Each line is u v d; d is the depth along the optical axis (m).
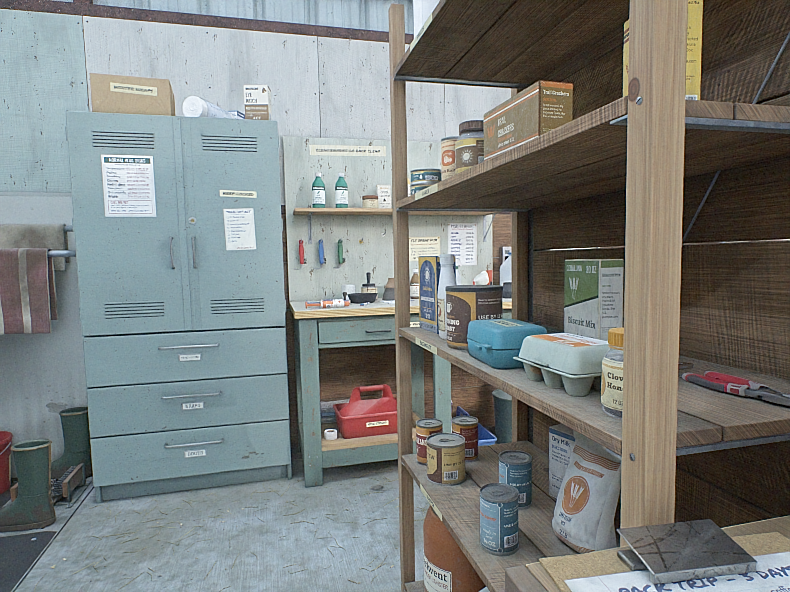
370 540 2.079
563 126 0.630
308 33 2.959
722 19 0.885
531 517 1.136
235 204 2.478
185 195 2.419
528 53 1.269
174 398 2.442
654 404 0.511
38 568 1.933
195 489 2.581
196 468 2.529
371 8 3.096
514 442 1.596
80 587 1.814
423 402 3.216
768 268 0.822
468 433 1.442
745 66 0.847
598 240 1.239
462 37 1.169
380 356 3.221
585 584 0.396
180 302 2.451
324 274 3.073
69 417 2.680
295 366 3.053
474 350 0.995
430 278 1.373
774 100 0.802
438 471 1.303
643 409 0.514
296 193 2.995
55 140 2.684
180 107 2.821
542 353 0.771
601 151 0.707
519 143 0.851
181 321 2.458
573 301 1.033
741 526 0.482
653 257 0.497
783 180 0.794
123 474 2.447
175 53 2.794
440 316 1.256
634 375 0.524
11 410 2.725
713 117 0.547
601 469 0.994
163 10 2.820
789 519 0.493
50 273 2.506
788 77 0.779
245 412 2.568
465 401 3.392
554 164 0.800
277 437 2.618
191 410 2.502
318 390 2.548
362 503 2.396
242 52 2.879
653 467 0.516
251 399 2.570
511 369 0.902
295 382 3.100
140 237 2.385
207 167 2.434
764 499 0.845
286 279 3.039
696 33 0.629
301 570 1.887
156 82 2.458
